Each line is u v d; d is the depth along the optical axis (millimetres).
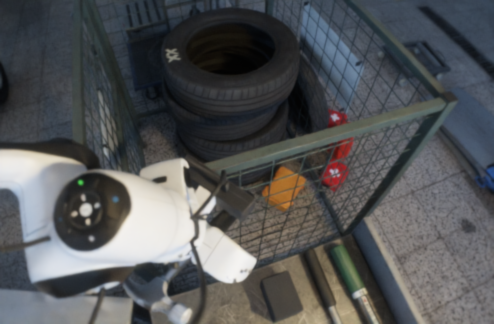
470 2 2923
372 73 2278
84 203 257
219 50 1598
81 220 252
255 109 1255
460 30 2628
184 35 1360
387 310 631
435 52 2264
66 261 272
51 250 273
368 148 1906
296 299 599
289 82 1265
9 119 2097
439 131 1971
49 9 2897
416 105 702
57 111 2121
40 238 261
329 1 2834
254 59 1555
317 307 642
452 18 2737
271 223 1657
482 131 1882
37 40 2609
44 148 326
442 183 1761
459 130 1896
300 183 1683
